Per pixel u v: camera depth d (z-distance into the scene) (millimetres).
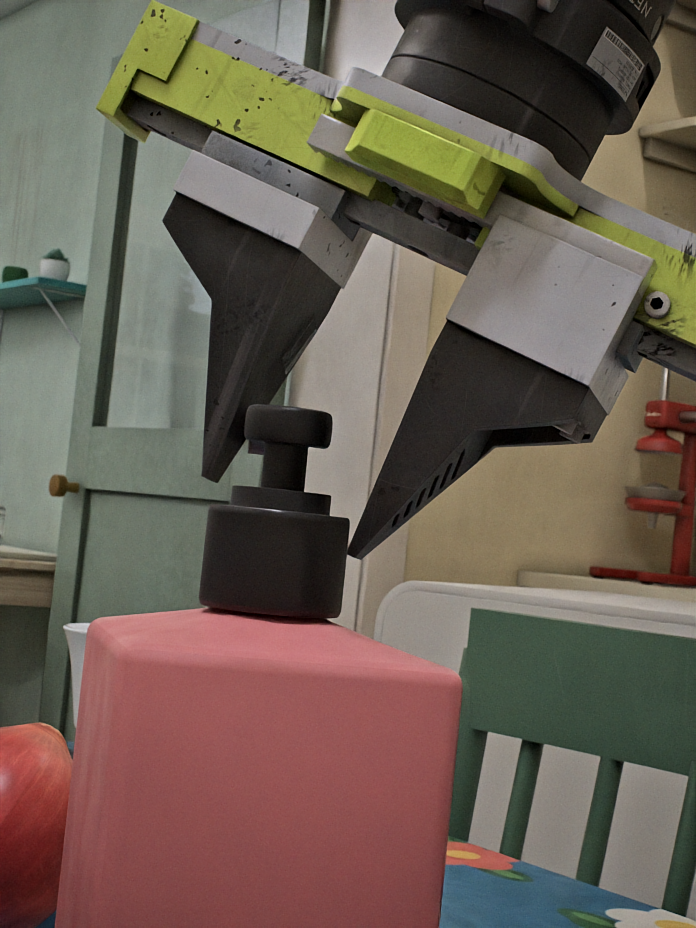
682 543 3278
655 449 3204
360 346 3065
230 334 391
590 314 360
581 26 364
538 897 710
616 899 722
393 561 3012
